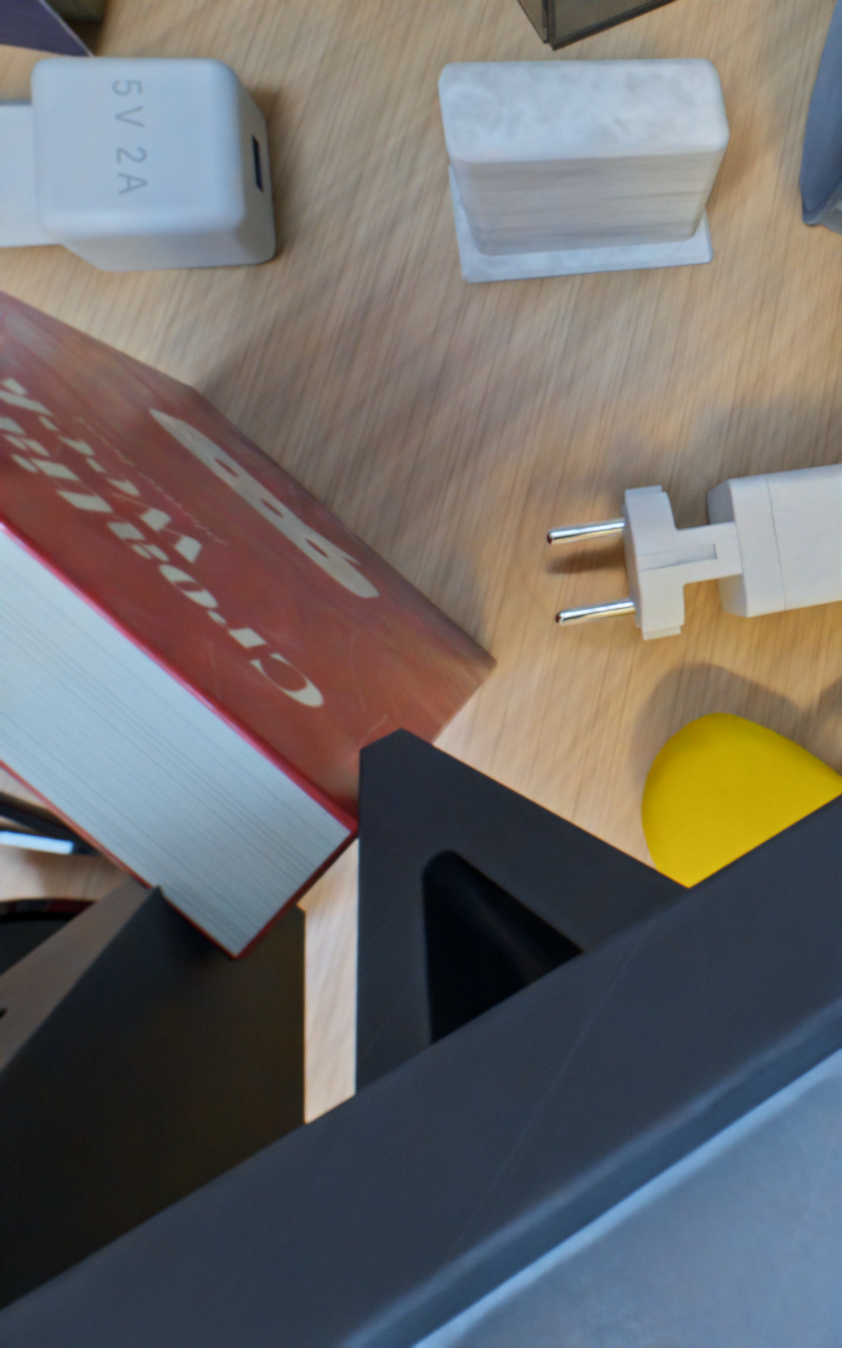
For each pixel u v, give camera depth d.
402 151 0.230
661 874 0.062
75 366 0.132
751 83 0.262
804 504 0.204
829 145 0.221
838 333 0.255
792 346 0.250
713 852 0.195
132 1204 0.053
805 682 0.234
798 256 0.256
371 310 0.221
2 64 0.209
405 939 0.063
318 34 0.230
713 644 0.229
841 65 0.235
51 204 0.181
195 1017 0.065
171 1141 0.058
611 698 0.220
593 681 0.219
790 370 0.249
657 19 0.257
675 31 0.258
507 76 0.178
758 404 0.244
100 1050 0.056
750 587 0.197
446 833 0.069
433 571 0.214
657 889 0.061
